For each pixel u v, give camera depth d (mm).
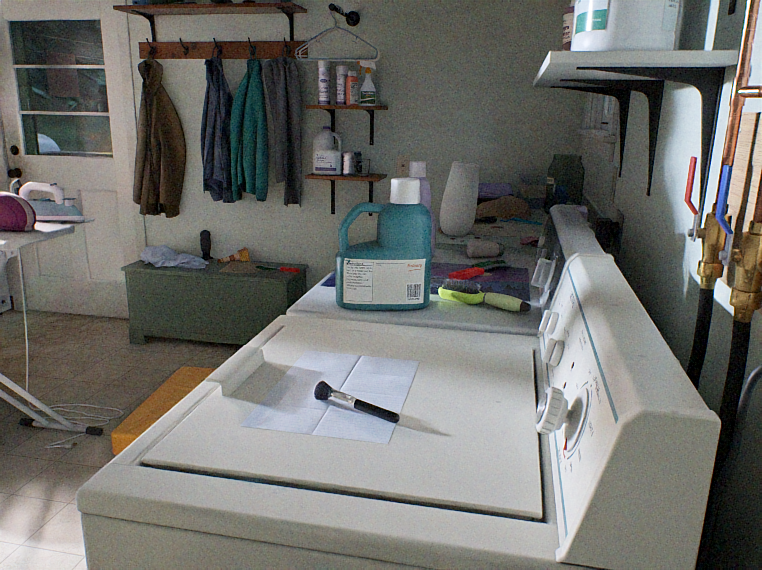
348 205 3630
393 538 669
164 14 3540
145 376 3286
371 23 3347
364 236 3658
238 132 3483
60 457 2521
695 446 572
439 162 3460
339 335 1248
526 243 2103
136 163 3704
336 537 679
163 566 741
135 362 3463
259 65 3482
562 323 1072
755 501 805
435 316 1385
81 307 4197
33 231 2310
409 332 1283
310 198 3667
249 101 3453
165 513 719
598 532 614
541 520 736
